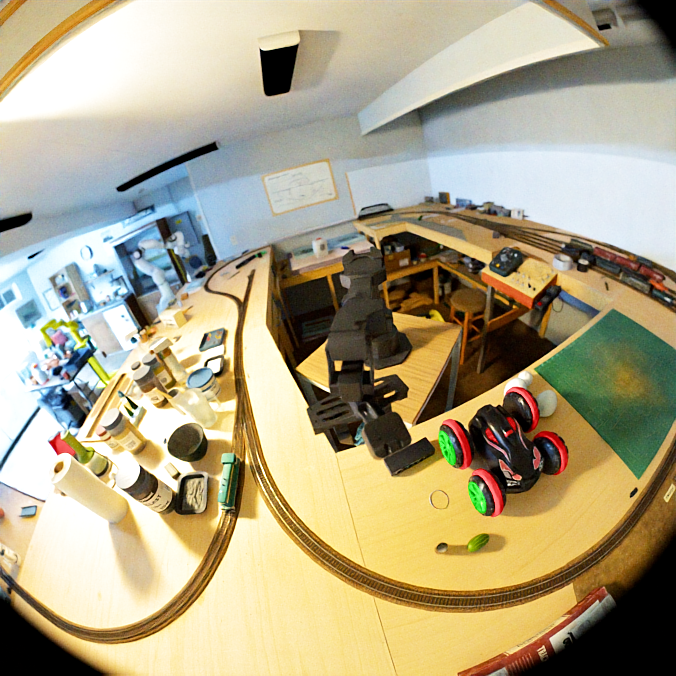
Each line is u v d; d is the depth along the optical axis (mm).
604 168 749
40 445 1703
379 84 1499
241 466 536
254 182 2612
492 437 361
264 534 367
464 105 1747
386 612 179
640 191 547
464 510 314
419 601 181
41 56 125
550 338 1627
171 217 3402
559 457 256
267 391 786
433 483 392
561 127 942
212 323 1358
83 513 364
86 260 3395
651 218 521
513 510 266
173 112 1087
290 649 128
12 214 927
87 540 286
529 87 1007
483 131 1697
